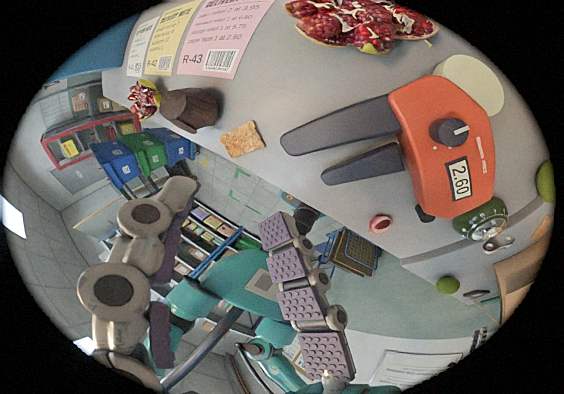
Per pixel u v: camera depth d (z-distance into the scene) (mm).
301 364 510
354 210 195
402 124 72
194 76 132
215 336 258
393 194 150
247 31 63
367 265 1068
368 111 80
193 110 132
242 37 71
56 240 668
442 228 137
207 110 147
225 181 1755
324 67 85
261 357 203
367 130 91
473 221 84
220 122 183
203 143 231
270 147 183
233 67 109
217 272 372
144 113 188
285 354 728
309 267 57
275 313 332
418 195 114
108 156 677
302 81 104
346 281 1319
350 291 1136
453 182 73
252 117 159
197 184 53
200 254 1892
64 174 1040
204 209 2488
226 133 189
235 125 178
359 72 76
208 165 1677
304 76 99
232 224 2675
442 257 164
